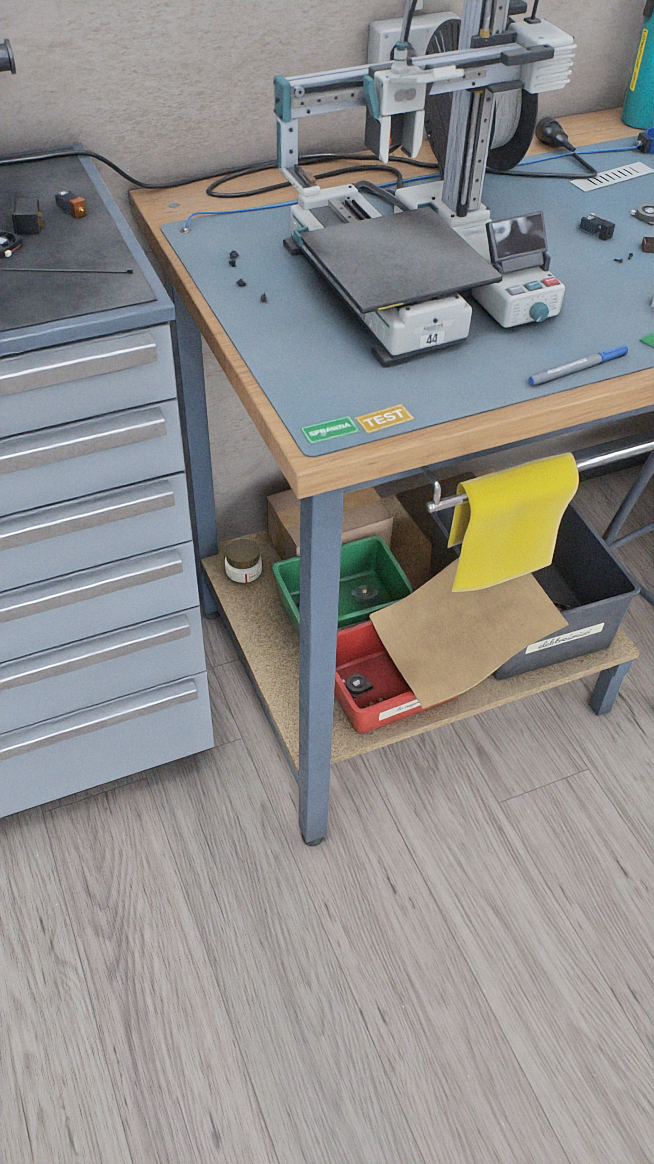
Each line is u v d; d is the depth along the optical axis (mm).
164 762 1768
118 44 1340
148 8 1323
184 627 1493
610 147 1600
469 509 1225
